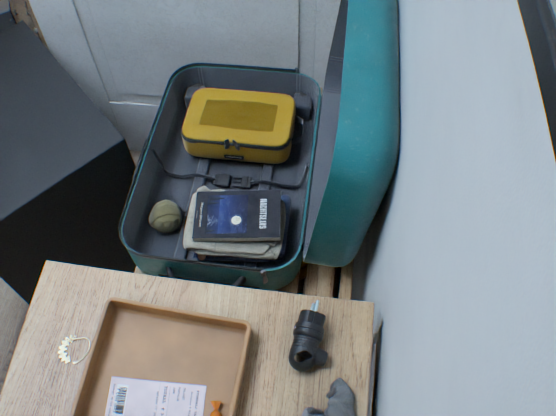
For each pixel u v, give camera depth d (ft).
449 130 1.364
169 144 4.147
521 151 0.809
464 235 1.115
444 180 1.373
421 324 1.460
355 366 2.095
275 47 4.687
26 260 3.776
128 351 2.122
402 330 1.763
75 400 1.929
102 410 1.988
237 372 2.072
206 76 4.261
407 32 2.420
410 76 2.208
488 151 0.995
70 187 3.628
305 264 4.555
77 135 3.723
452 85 1.367
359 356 2.117
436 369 1.211
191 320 2.181
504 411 0.740
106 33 4.769
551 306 0.636
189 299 2.264
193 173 3.966
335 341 2.154
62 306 2.247
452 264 1.192
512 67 0.879
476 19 1.149
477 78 1.115
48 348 2.141
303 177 3.798
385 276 2.401
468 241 1.078
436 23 1.666
